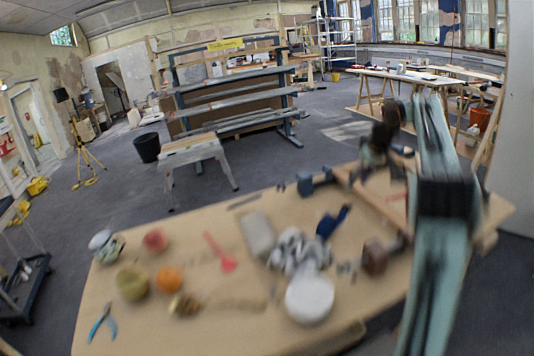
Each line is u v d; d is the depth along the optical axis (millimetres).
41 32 3663
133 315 530
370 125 3582
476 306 1004
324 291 480
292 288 496
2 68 2547
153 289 604
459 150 2550
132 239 803
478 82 2315
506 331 804
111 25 6852
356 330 1048
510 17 808
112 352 433
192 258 698
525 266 1074
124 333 482
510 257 1181
